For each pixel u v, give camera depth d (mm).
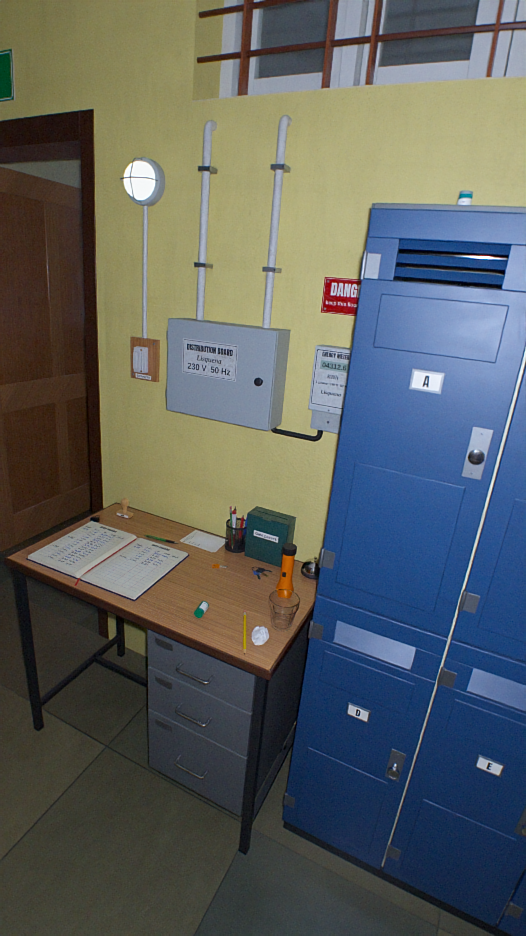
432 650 1059
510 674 995
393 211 850
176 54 1375
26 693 1937
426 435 936
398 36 1142
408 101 1162
